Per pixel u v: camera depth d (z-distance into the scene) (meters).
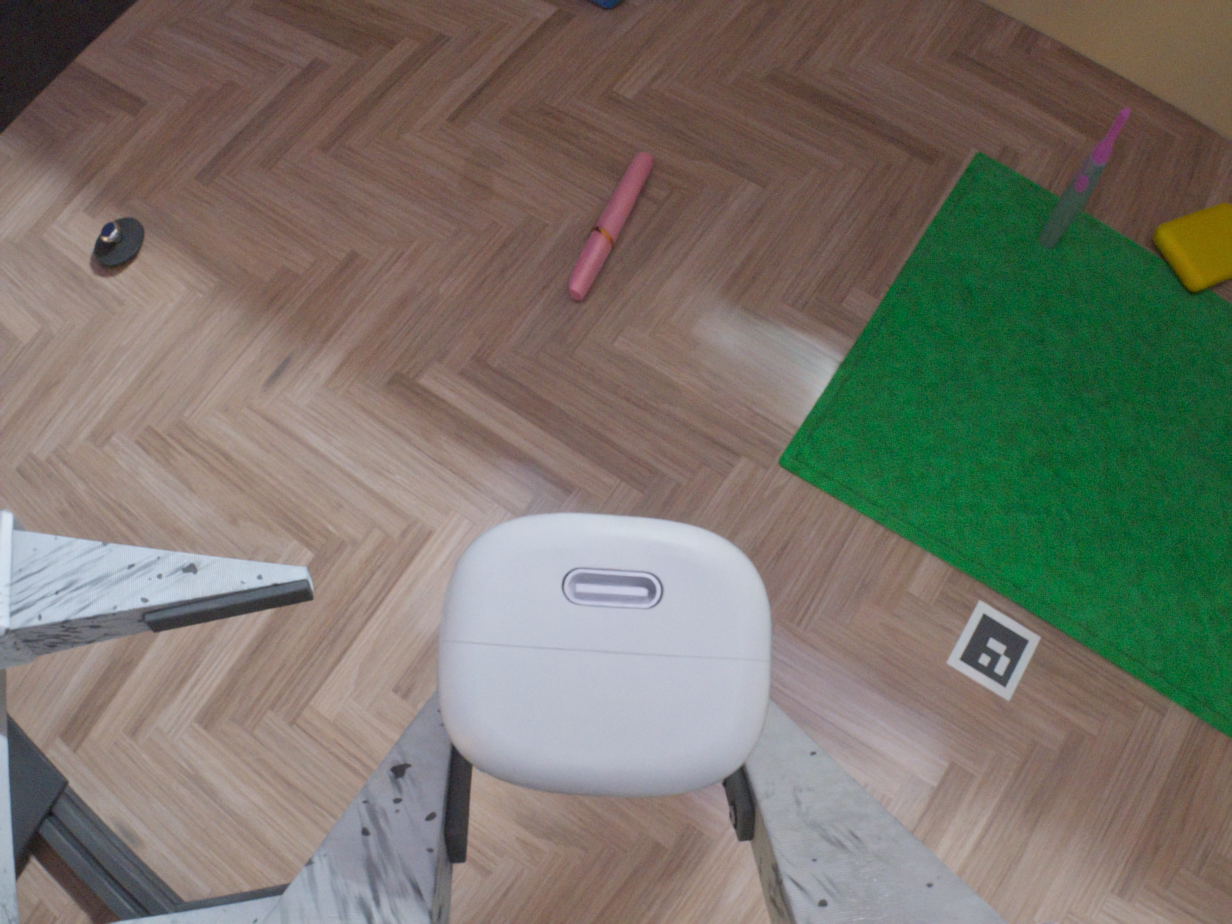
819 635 0.566
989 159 0.692
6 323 0.668
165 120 0.738
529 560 0.085
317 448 0.620
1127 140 0.705
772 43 0.745
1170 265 0.649
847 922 0.086
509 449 0.616
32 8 2.088
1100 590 0.566
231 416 0.630
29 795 0.499
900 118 0.713
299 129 0.725
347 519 0.601
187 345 0.653
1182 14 0.641
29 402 0.640
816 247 0.668
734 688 0.084
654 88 0.727
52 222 0.704
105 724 0.551
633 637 0.084
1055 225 0.633
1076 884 0.503
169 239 0.689
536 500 0.603
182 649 0.570
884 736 0.542
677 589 0.086
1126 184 0.688
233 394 0.637
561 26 0.757
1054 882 0.505
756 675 0.085
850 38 0.746
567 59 0.742
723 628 0.085
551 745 0.081
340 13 0.776
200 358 0.648
